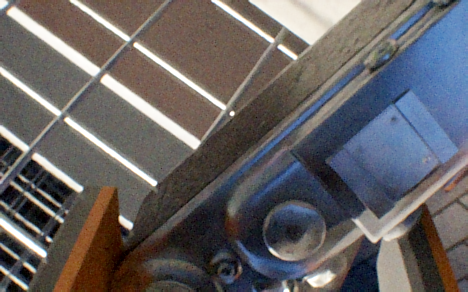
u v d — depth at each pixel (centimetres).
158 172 69.3
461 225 150.0
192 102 52.3
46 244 211.6
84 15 52.5
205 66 54.5
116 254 15.6
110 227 14.8
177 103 51.7
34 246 23.2
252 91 55.1
